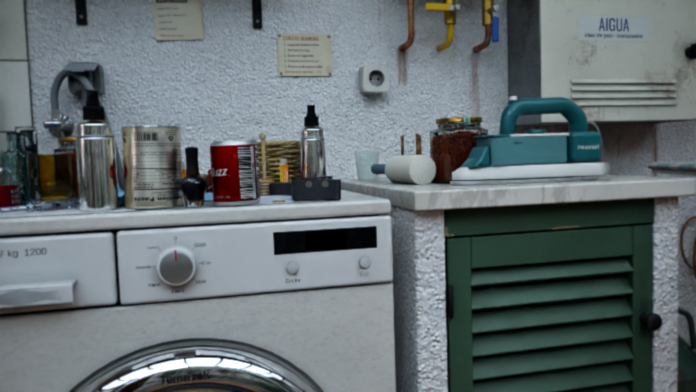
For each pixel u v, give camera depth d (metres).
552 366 0.949
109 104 1.278
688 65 1.452
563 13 1.359
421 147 1.364
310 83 1.382
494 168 0.961
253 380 0.760
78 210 0.804
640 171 1.619
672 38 1.436
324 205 0.816
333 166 1.408
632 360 0.986
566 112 1.018
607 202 0.955
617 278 0.986
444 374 0.899
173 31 1.299
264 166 1.030
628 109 1.417
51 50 1.245
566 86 1.372
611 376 0.982
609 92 1.401
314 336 0.825
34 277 0.729
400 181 1.079
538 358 0.952
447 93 1.467
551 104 1.001
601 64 1.392
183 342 0.789
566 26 1.363
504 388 0.937
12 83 1.220
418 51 1.443
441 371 0.898
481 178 0.959
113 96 1.279
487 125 1.500
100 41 1.266
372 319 0.844
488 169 0.960
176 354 0.751
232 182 0.792
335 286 0.827
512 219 0.915
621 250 0.967
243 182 0.796
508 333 0.943
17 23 1.216
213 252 0.780
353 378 0.843
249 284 0.794
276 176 1.147
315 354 0.827
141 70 1.289
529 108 0.988
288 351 0.817
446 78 1.464
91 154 0.772
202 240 0.776
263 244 0.796
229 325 0.795
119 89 1.282
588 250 0.951
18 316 0.732
